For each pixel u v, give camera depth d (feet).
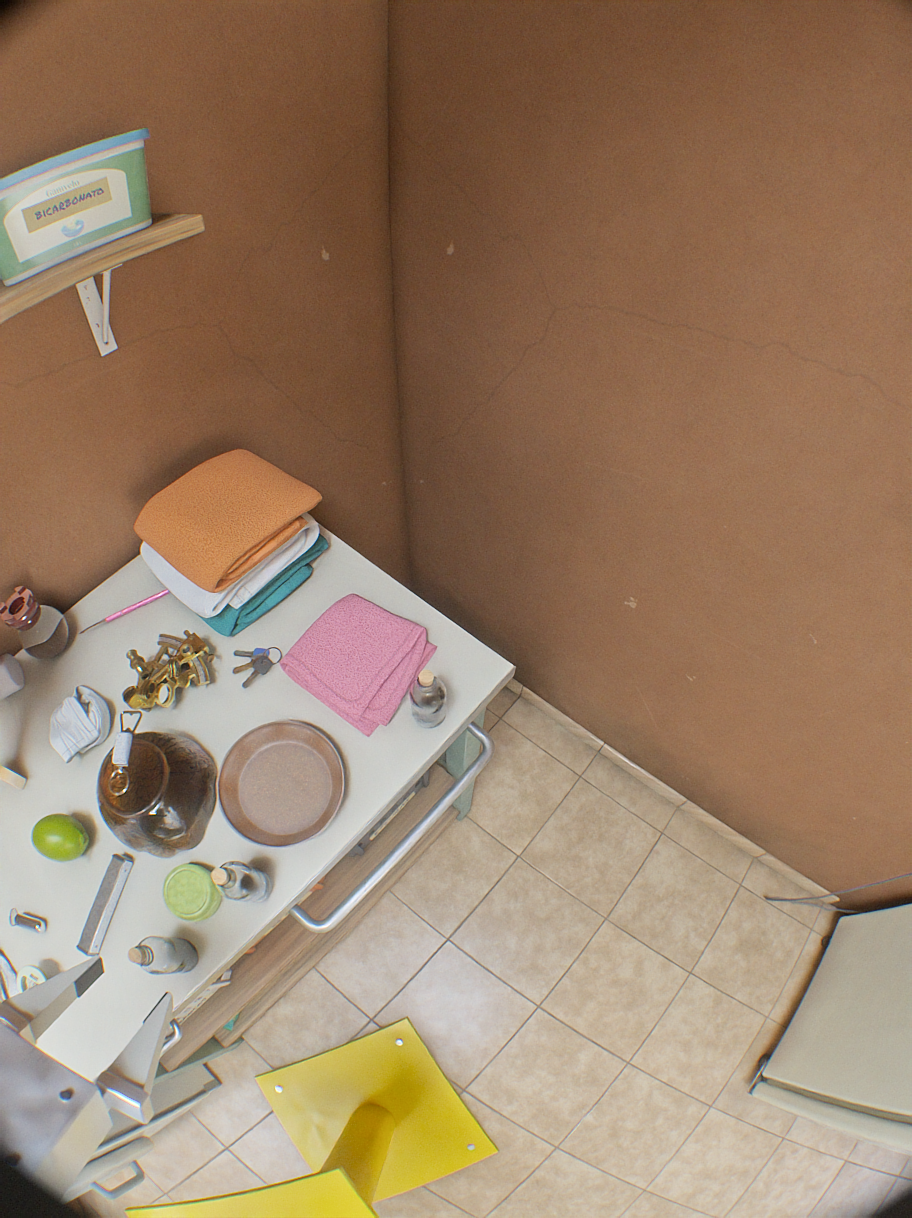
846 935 3.085
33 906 1.246
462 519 3.868
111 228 1.080
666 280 1.793
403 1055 2.945
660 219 1.626
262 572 2.080
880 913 2.877
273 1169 2.125
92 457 1.891
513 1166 2.336
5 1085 0.313
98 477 1.969
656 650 3.317
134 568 2.289
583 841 4.216
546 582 3.669
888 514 1.725
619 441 2.500
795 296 1.491
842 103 0.898
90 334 1.577
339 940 3.233
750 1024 3.053
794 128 1.068
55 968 1.122
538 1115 2.654
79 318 1.496
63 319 1.441
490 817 4.337
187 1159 2.010
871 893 3.178
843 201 1.140
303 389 2.734
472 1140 2.476
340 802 1.614
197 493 2.073
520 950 3.597
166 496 2.050
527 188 1.863
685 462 2.313
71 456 1.796
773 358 1.709
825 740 2.697
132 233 1.149
